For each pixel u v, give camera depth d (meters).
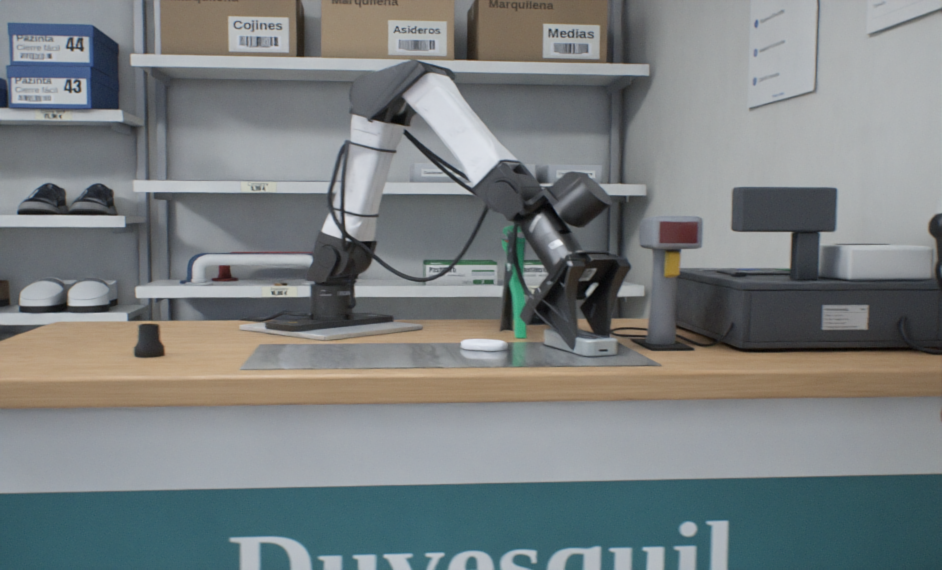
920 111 1.415
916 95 1.426
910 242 1.442
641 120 2.842
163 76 2.764
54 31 2.552
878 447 1.220
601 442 1.186
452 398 1.123
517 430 1.175
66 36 2.558
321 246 1.485
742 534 1.212
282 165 2.945
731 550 1.213
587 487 1.189
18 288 2.903
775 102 1.915
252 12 2.600
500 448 1.175
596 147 3.030
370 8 2.629
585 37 2.691
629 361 1.206
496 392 1.127
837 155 1.664
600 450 1.187
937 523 1.236
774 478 1.210
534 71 2.660
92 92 2.590
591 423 1.183
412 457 1.166
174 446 1.138
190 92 2.903
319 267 1.479
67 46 2.560
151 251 2.950
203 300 2.957
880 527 1.229
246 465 1.148
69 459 1.128
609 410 1.184
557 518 1.188
